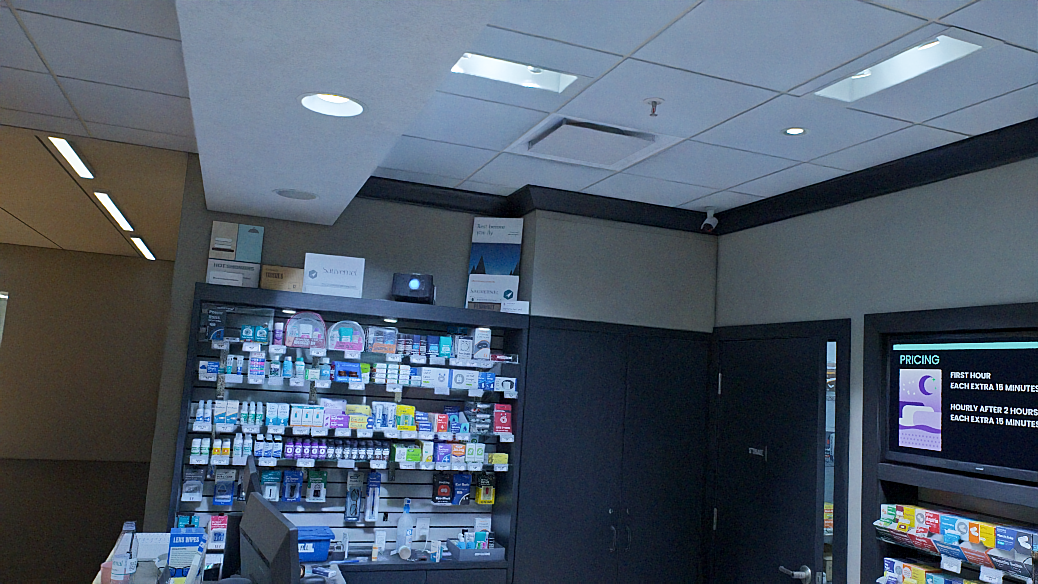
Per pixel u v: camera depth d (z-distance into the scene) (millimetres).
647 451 4374
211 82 2134
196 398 3868
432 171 4034
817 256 3845
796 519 3674
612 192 4222
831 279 3738
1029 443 2749
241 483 3843
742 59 2428
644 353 4423
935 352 3155
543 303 4226
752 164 3533
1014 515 2986
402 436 4011
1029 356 2783
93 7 2367
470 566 3959
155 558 2788
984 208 3003
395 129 2442
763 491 3964
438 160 3817
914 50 2470
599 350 4325
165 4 2314
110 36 2577
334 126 2453
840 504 3512
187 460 3829
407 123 2374
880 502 3329
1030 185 2836
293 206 3751
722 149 3344
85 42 2642
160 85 3016
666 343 4479
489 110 3049
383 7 1623
